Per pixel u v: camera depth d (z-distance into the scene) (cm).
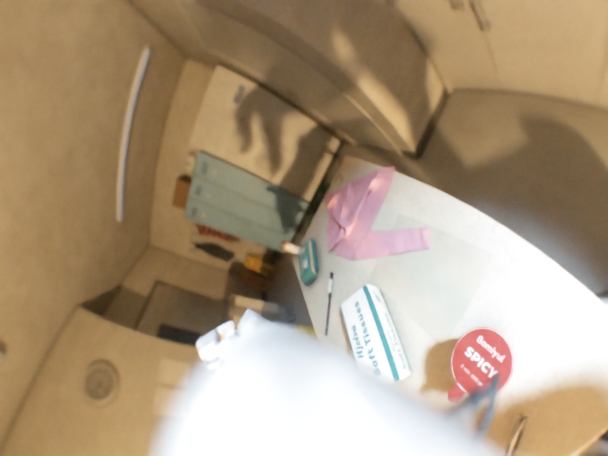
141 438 53.6
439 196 35.7
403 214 44.9
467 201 74.0
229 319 169.9
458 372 15.8
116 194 124.7
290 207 245.8
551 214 29.9
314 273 73.0
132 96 93.4
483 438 10.6
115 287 153.5
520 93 39.9
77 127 52.3
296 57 79.7
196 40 96.3
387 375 28.5
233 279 319.1
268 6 49.9
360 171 68.3
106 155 94.1
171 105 174.0
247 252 319.5
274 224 251.6
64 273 63.9
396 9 57.0
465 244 27.5
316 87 111.0
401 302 38.1
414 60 75.3
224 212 221.8
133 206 171.0
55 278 53.7
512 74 35.3
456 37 47.2
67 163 53.1
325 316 62.4
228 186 207.6
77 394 39.8
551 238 29.2
